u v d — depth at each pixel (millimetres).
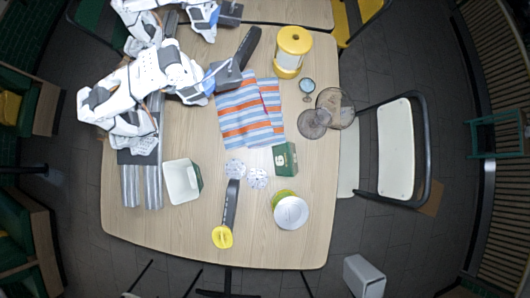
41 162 1186
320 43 527
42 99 976
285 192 424
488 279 627
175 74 200
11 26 692
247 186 472
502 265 539
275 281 1114
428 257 1113
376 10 579
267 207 466
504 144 868
